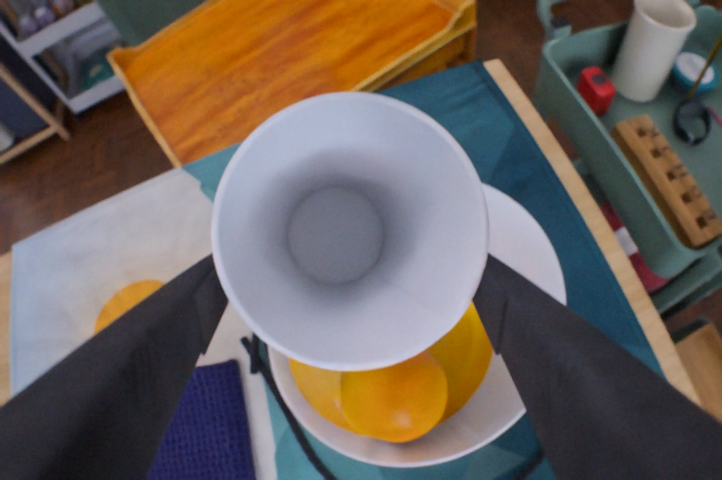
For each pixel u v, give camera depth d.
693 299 0.668
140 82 0.856
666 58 0.417
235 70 0.816
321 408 0.314
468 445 0.256
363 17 0.826
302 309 0.172
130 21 1.254
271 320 0.139
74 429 0.057
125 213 0.471
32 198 1.533
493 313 0.121
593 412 0.068
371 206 0.241
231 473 0.326
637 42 0.423
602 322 0.350
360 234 0.241
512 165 0.423
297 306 0.172
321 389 0.320
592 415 0.068
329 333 0.155
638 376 0.071
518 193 0.410
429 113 0.463
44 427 0.055
